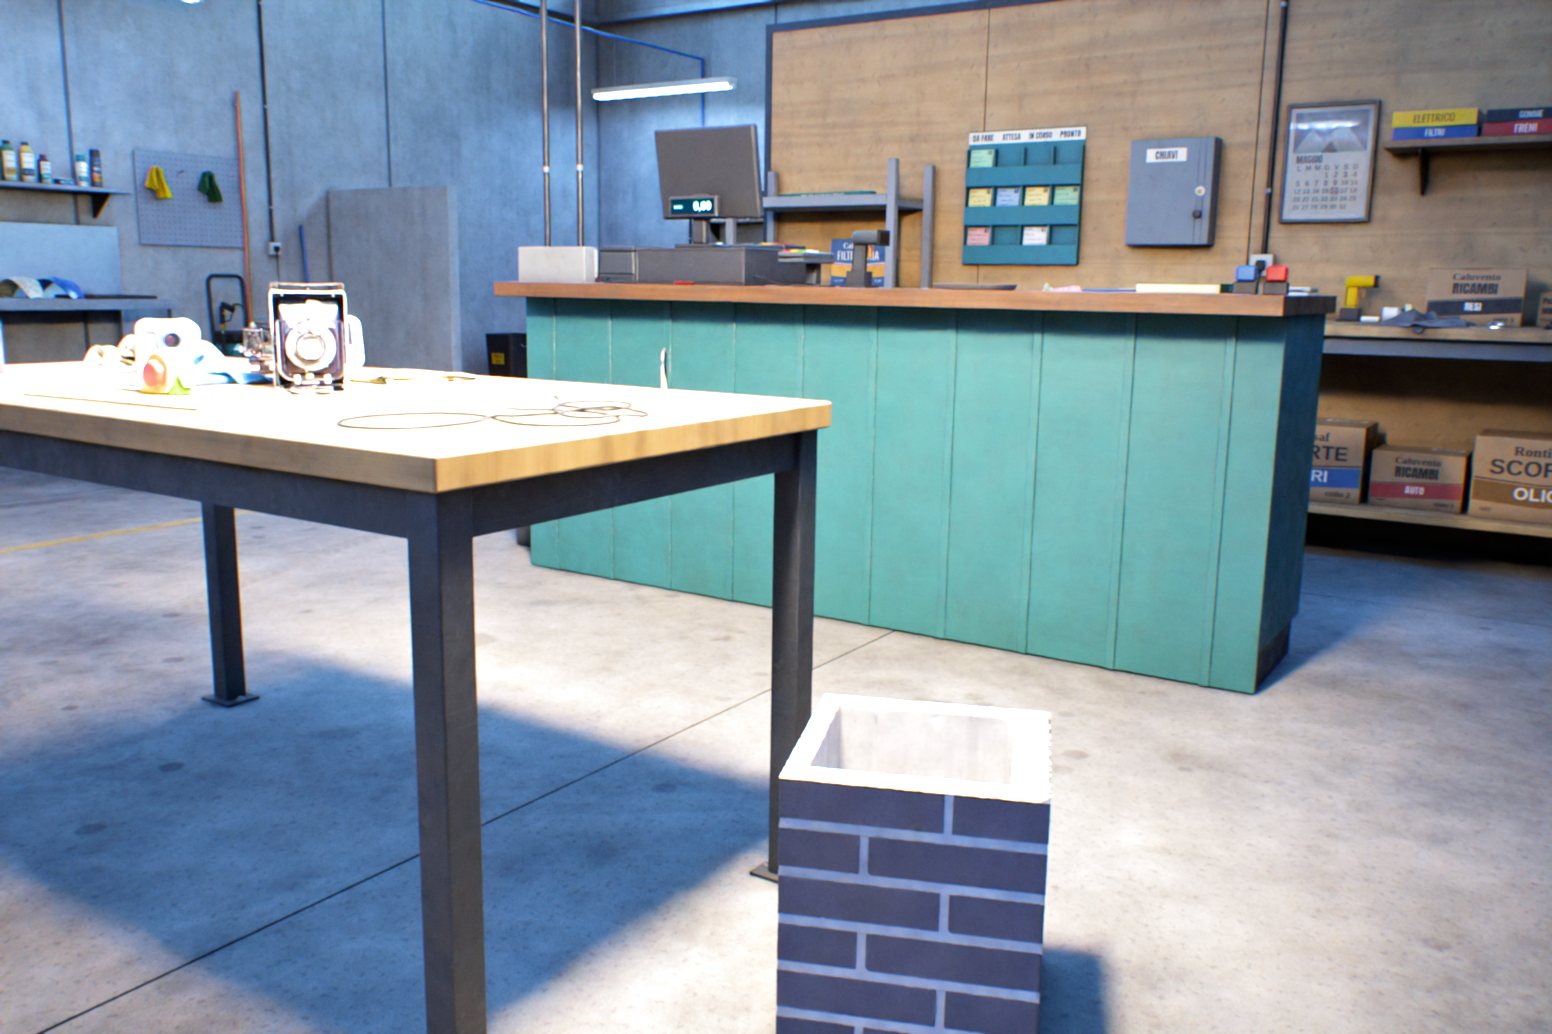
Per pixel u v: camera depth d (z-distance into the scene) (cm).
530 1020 165.1
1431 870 212.1
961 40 560.5
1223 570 301.4
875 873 150.3
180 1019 164.1
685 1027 164.1
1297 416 308.6
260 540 461.0
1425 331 414.8
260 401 176.7
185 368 181.4
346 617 358.8
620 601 381.5
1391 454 450.4
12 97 756.6
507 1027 163.5
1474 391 470.8
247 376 204.0
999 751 174.2
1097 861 213.5
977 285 317.0
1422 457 445.0
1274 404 289.7
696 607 375.9
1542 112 428.4
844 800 149.5
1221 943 187.3
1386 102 473.1
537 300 409.2
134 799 232.5
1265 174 499.7
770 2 1064.2
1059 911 196.2
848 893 151.5
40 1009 165.8
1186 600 307.3
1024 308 306.1
